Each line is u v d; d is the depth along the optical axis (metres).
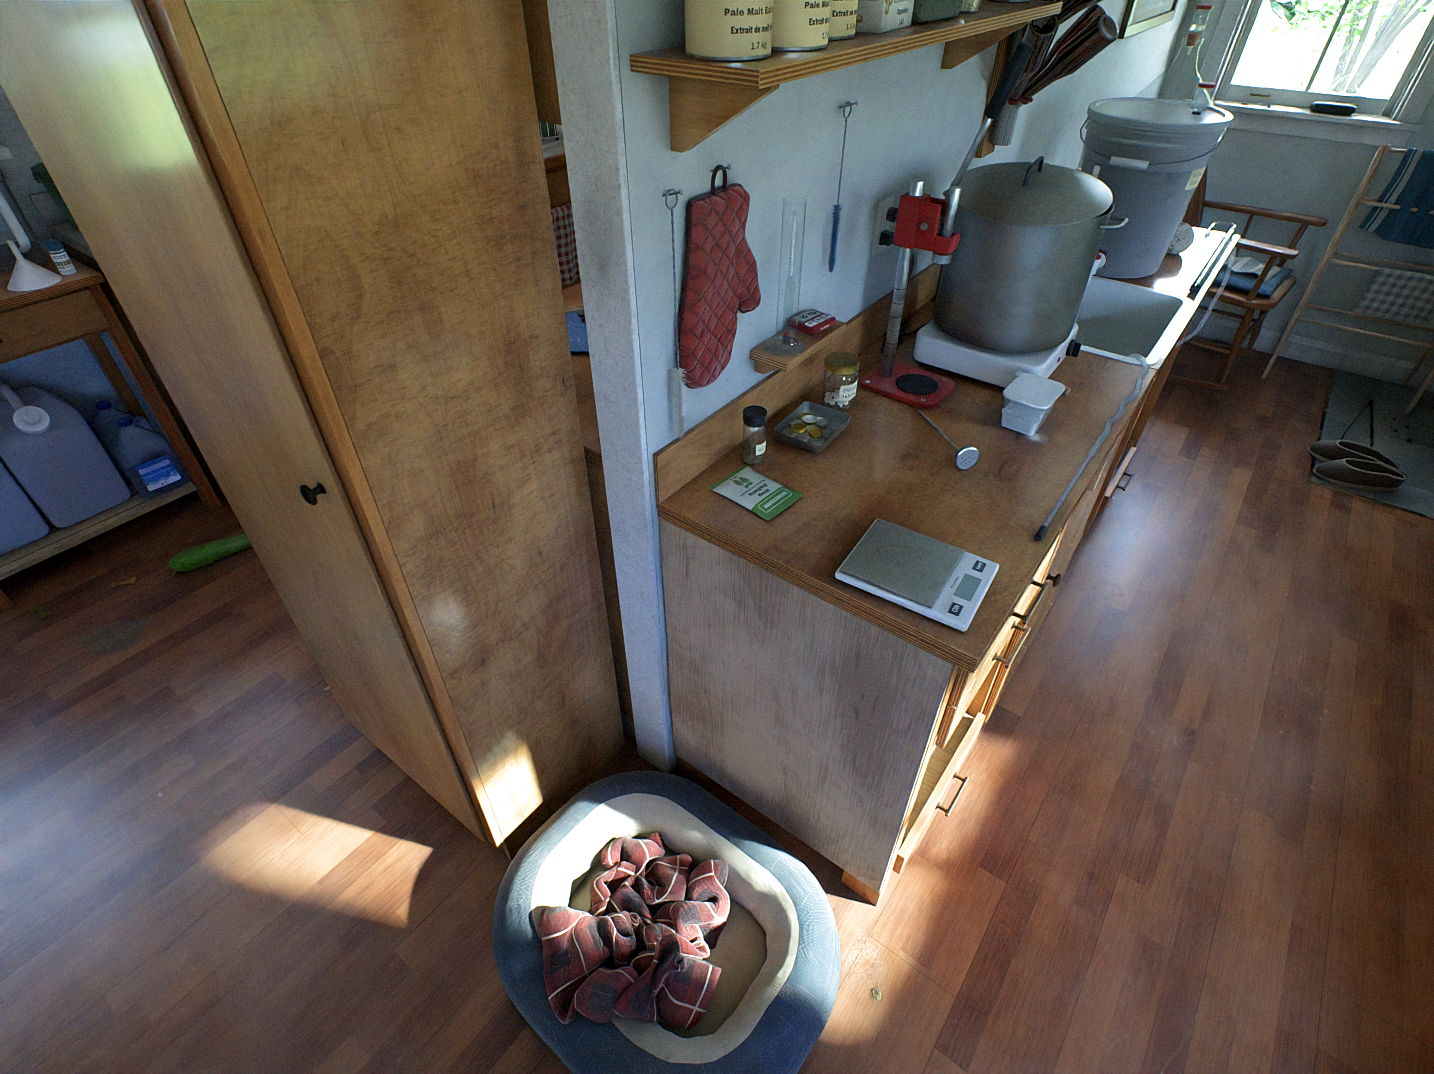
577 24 0.857
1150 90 3.198
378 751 1.889
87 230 1.050
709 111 0.923
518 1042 1.403
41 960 1.510
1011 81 1.225
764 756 1.536
